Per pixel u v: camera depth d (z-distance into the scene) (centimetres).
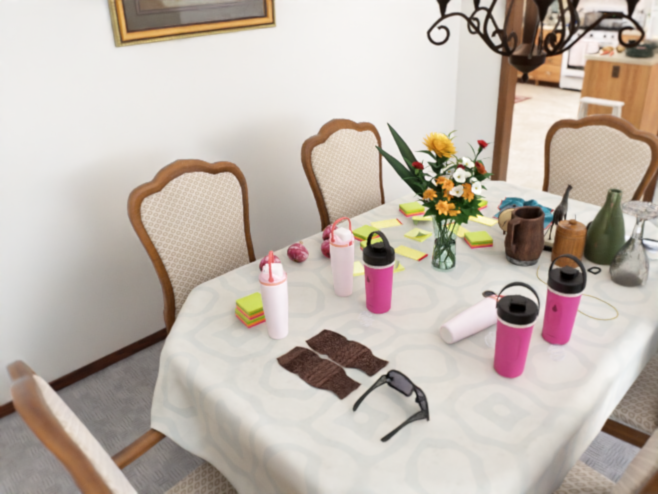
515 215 177.3
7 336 225.3
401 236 205.4
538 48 117.3
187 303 167.1
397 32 335.2
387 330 152.3
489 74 373.3
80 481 75.8
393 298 167.0
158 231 189.9
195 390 135.6
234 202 209.3
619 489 101.8
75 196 228.2
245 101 273.5
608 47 538.3
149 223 187.6
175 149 254.5
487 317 146.8
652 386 167.7
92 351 256.0
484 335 148.3
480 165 163.8
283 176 306.7
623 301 159.9
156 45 232.4
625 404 162.3
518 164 508.4
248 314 154.0
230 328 156.1
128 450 130.3
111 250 247.4
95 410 236.2
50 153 215.6
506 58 358.7
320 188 236.6
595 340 143.8
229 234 209.0
